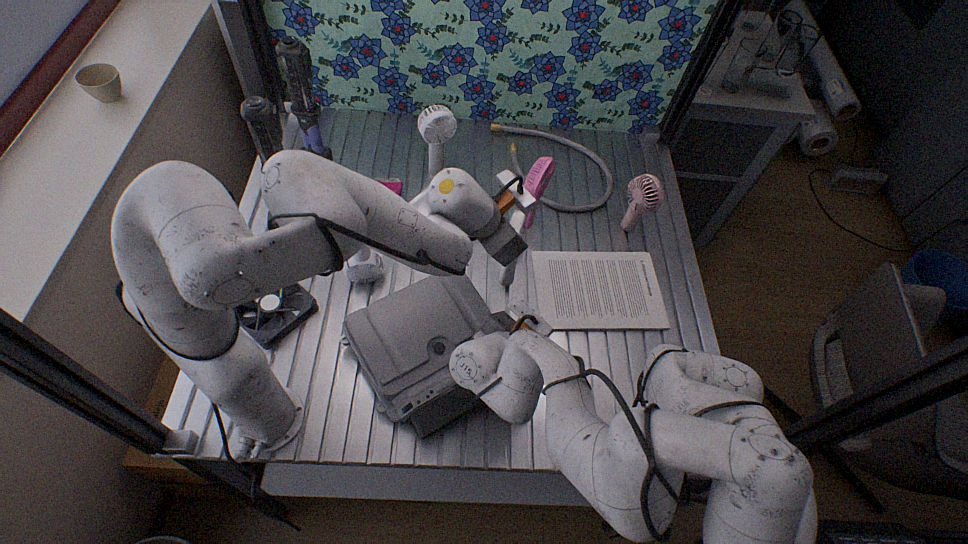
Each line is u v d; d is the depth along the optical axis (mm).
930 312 1664
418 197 814
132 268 546
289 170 562
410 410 979
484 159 1421
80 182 1234
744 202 2667
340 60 1350
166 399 1438
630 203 1262
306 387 1030
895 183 2688
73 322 1196
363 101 1457
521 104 1457
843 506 1876
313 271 561
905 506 1896
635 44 1299
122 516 1443
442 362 1014
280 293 1105
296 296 1120
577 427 642
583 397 688
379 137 1446
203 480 1467
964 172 2325
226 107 1869
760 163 1927
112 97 1367
